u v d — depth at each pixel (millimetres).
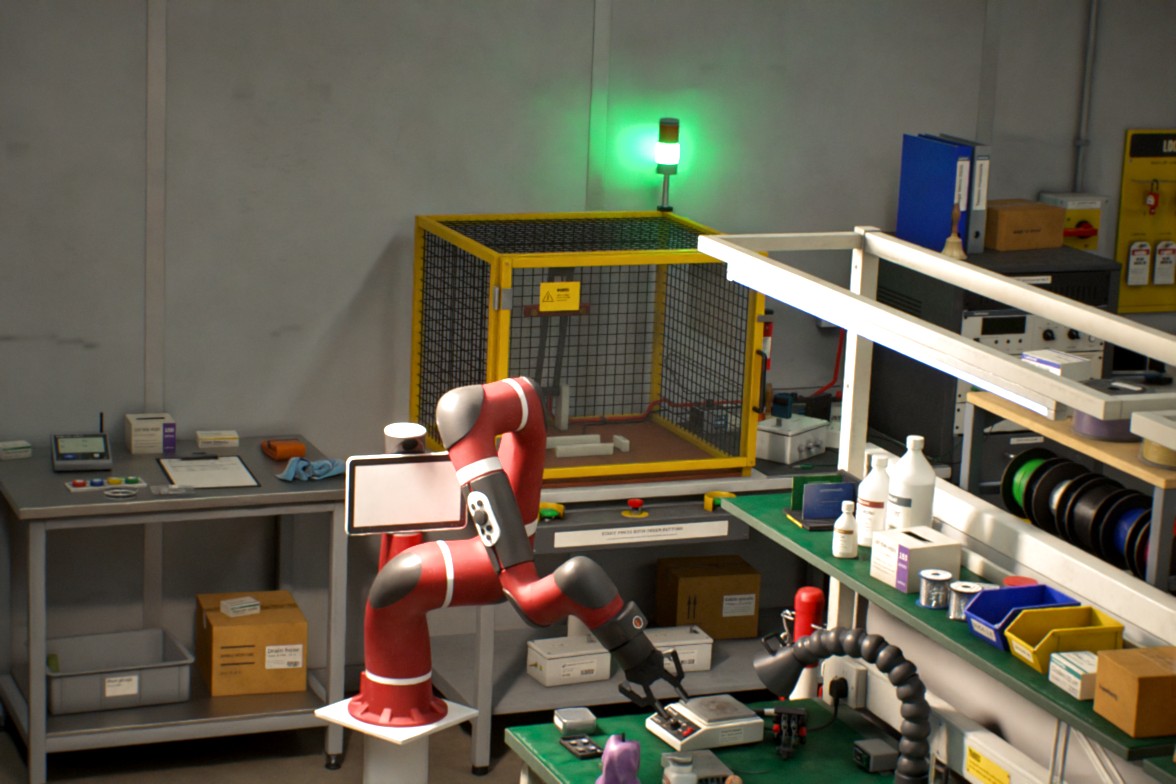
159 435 7037
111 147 6959
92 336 7056
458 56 7278
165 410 7182
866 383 5275
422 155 7303
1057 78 8044
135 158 6991
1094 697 4090
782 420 7339
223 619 6989
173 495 6635
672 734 5128
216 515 6684
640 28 7470
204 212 7098
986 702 4952
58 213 6945
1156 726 3989
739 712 5169
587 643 7258
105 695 6816
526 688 7148
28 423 7042
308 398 7335
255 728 6860
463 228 7121
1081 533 4913
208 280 7146
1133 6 8091
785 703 5416
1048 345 7461
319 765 6998
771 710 5330
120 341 7089
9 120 6839
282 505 6747
